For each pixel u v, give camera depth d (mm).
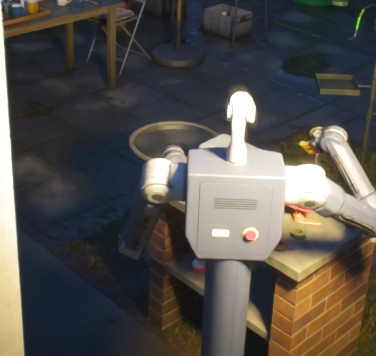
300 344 3039
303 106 6019
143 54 6724
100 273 4001
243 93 2325
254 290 3335
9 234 2069
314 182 2357
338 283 3102
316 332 3107
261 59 6918
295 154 5253
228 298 2452
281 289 2930
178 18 6704
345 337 3326
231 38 7371
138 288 3901
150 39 7292
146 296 3837
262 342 3559
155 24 7700
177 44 6796
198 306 3774
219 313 2483
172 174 2355
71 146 5269
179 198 2368
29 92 6064
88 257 4108
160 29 7566
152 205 2412
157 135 4018
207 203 2298
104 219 4459
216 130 5577
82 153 5183
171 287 3565
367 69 6793
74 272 3998
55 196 4670
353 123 5770
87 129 5512
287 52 7112
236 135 2281
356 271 3183
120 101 5974
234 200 2293
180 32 6755
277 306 2972
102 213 4516
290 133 5576
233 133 2282
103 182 4843
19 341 2231
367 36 7608
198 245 2362
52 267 4030
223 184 2270
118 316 3700
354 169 2722
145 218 2489
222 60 6871
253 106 2322
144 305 3783
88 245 4223
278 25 7820
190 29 7601
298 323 2967
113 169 4998
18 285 2155
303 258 2854
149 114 5779
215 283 2445
